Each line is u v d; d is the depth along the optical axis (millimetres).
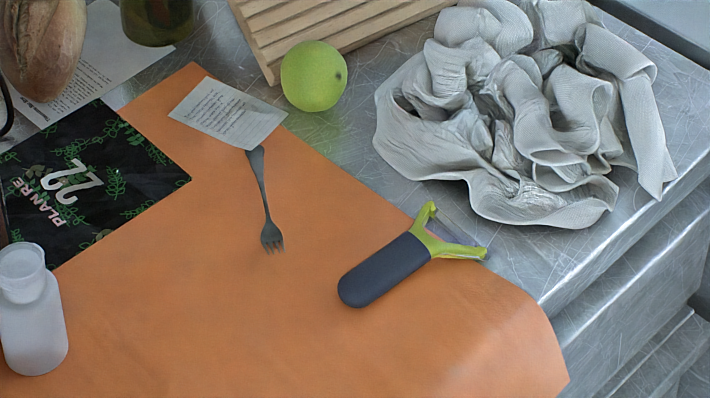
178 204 1428
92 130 1500
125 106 1528
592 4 1683
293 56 1490
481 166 1429
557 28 1526
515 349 1314
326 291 1351
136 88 1549
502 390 1301
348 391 1270
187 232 1402
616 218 1418
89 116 1515
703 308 1786
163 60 1581
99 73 1565
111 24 1623
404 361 1291
